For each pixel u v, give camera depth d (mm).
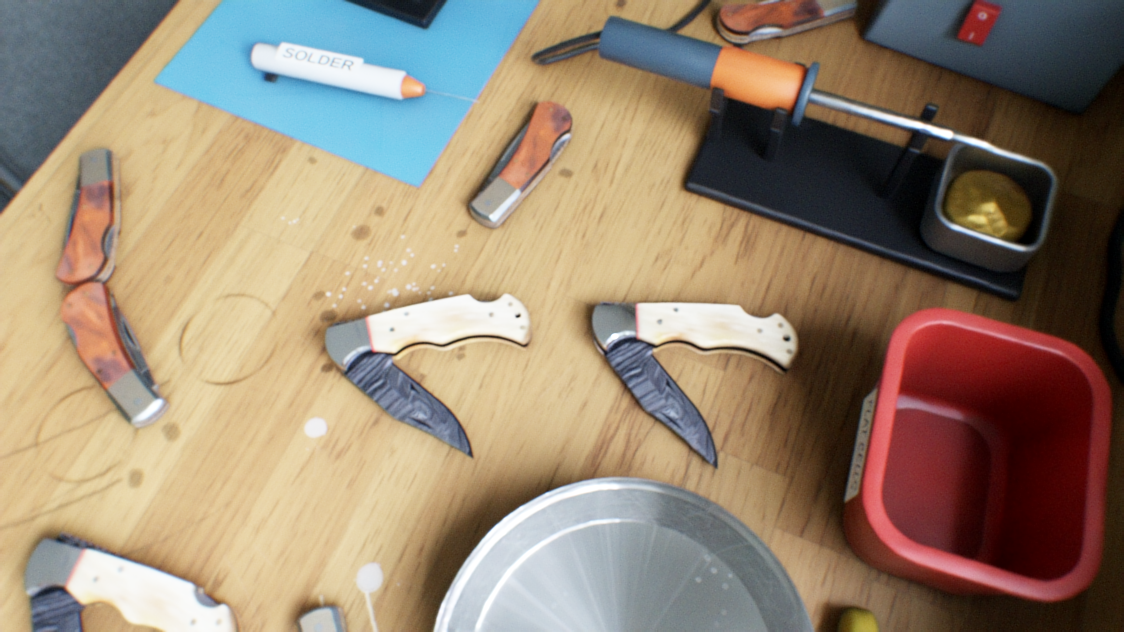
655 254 445
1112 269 432
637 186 463
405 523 386
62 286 441
